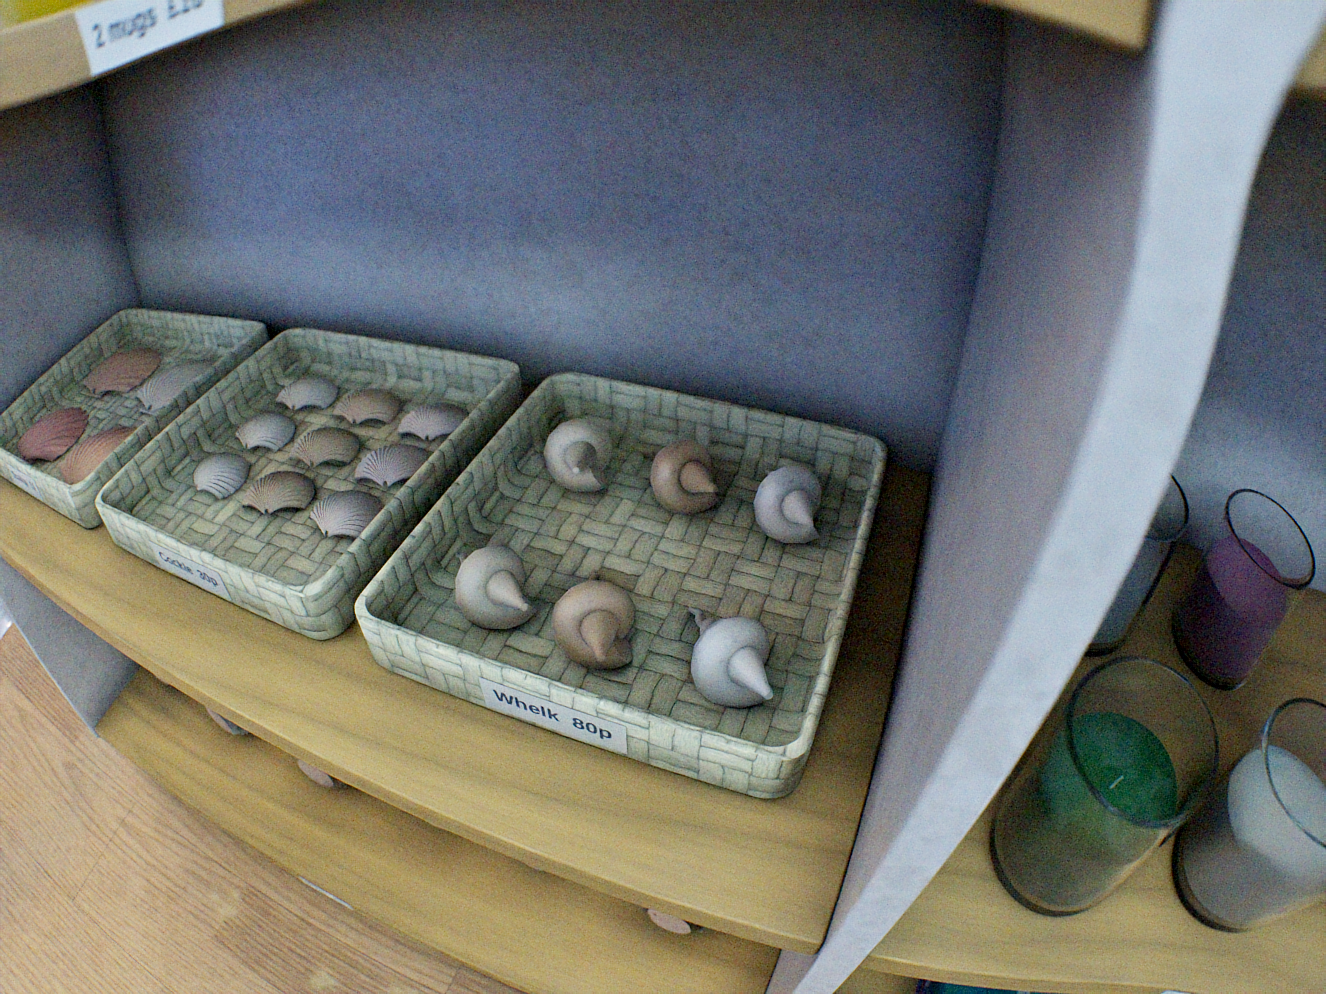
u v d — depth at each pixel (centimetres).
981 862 29.5
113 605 41.3
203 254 61.5
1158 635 37.9
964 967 25.8
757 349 48.5
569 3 37.5
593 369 54.4
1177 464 40.6
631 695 36.4
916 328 43.3
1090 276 11.4
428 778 33.7
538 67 41.0
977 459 25.0
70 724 86.3
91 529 46.7
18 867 67.6
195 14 11.2
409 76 43.9
